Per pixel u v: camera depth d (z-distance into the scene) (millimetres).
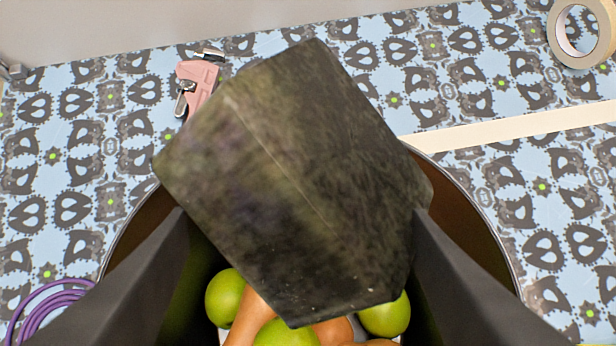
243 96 107
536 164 573
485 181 565
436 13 667
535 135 589
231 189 116
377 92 617
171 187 128
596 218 545
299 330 363
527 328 80
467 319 92
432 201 366
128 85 626
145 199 328
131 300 89
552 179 565
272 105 114
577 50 640
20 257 536
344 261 111
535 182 564
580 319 501
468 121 598
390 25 660
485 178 567
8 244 542
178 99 592
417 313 469
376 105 609
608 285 514
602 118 597
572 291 513
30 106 616
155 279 105
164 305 112
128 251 332
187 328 433
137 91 622
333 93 143
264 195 112
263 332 365
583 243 534
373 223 123
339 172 123
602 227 541
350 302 119
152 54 646
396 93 616
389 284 114
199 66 611
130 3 556
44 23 560
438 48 643
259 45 649
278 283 128
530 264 525
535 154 579
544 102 608
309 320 131
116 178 573
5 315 510
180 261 128
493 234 311
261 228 119
